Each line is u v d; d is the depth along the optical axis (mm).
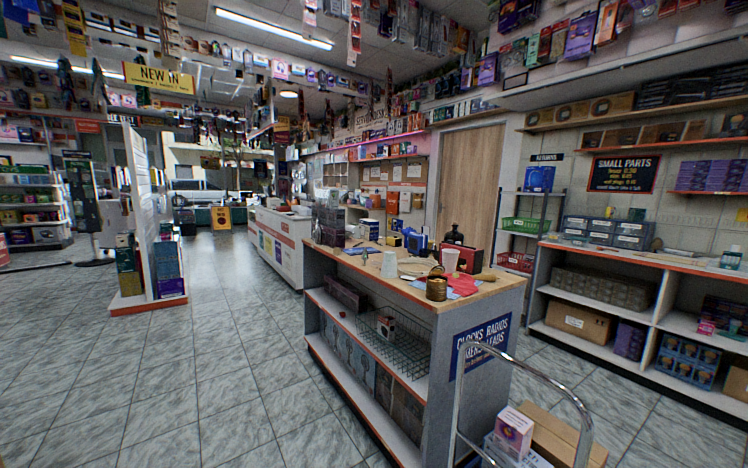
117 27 2521
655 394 1802
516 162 2937
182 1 2463
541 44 1967
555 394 1779
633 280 2109
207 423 1500
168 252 2771
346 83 3823
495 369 1231
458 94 3408
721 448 1433
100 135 6808
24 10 1504
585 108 2253
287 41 3115
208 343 2233
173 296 2859
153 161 7478
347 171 5735
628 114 2019
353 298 1711
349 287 1801
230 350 2149
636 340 1953
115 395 1676
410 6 2399
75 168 3796
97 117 3946
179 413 1560
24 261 4221
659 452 1402
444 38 2545
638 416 1623
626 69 1781
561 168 2584
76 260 4340
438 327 946
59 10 2372
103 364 1950
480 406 1218
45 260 4298
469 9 2467
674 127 1884
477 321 1075
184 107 5352
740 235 1778
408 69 3784
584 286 2223
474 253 1237
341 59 3531
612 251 1997
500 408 1333
